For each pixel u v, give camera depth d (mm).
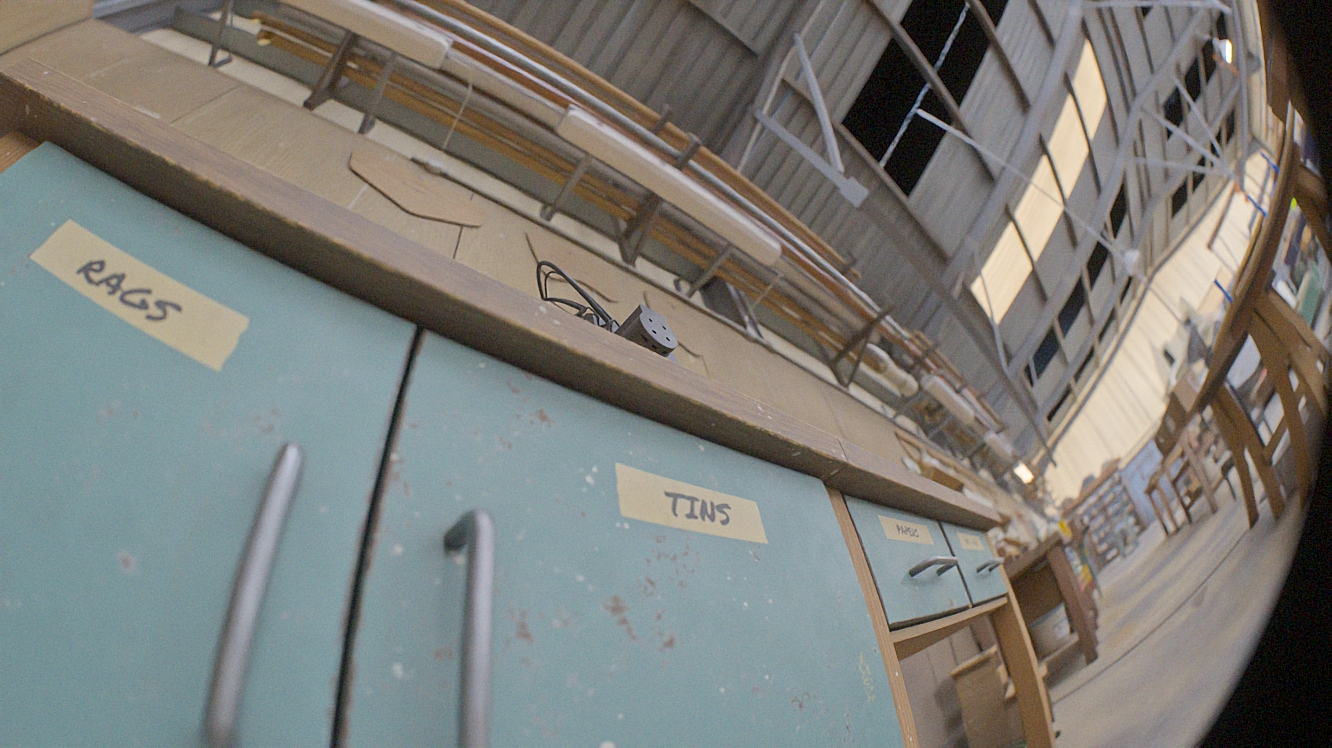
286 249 269
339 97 2349
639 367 358
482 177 2644
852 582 350
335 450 208
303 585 154
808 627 282
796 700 224
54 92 178
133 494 130
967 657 1429
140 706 75
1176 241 5999
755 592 286
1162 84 3527
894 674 295
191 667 101
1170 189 4785
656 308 2074
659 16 3578
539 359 333
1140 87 3954
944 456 3589
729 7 3604
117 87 1065
